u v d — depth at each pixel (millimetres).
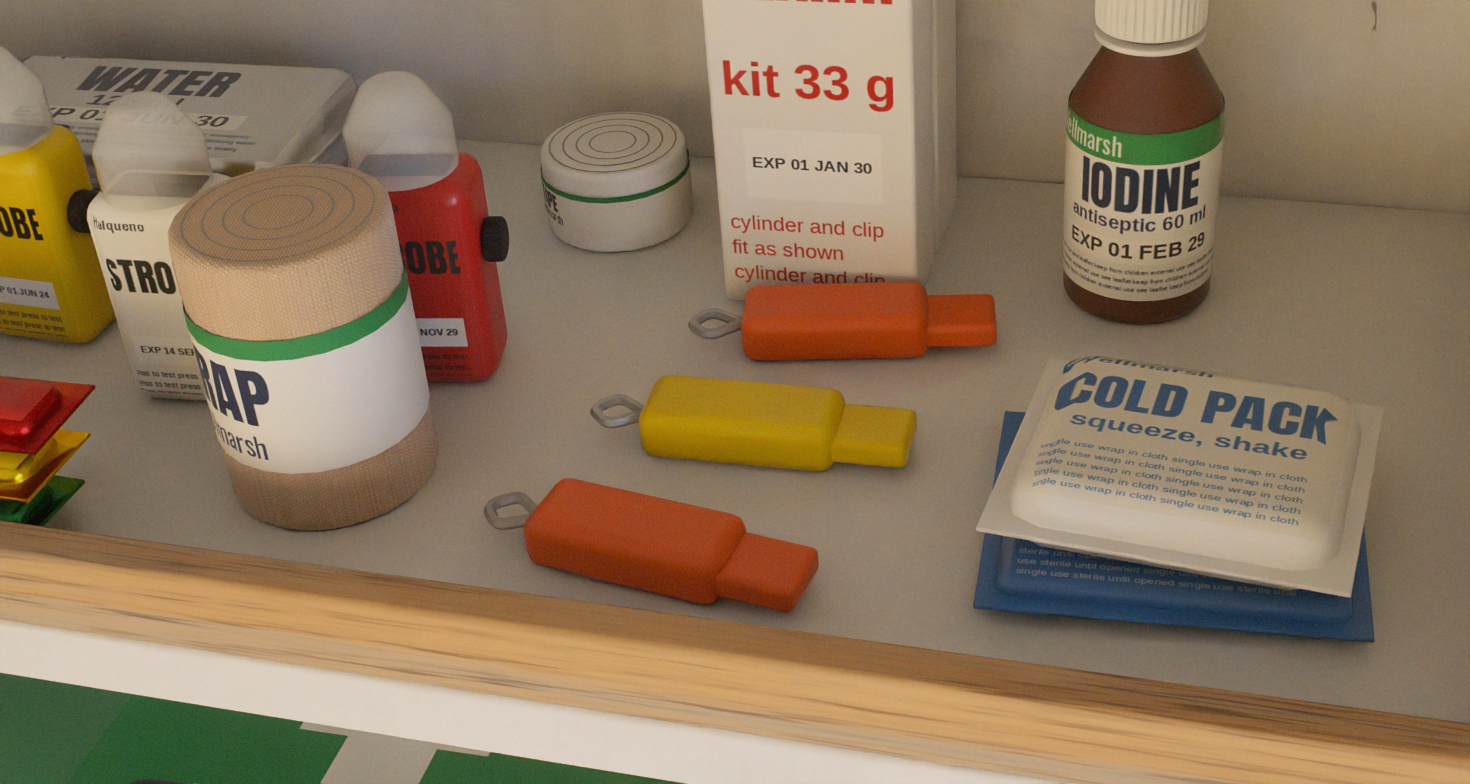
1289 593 418
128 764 644
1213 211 513
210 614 430
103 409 524
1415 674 408
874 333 512
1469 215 561
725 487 477
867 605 437
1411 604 426
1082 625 427
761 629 400
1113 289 518
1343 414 440
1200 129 493
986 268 554
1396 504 455
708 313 529
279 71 612
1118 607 423
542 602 411
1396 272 538
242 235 443
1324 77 553
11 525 446
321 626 422
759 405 481
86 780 639
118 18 657
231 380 450
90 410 524
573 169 565
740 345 529
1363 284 534
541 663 409
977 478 473
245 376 447
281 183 464
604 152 572
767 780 411
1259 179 576
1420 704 400
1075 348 518
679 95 614
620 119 590
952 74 554
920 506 466
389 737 647
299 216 449
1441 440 474
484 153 635
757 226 532
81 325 545
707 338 522
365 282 444
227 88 604
